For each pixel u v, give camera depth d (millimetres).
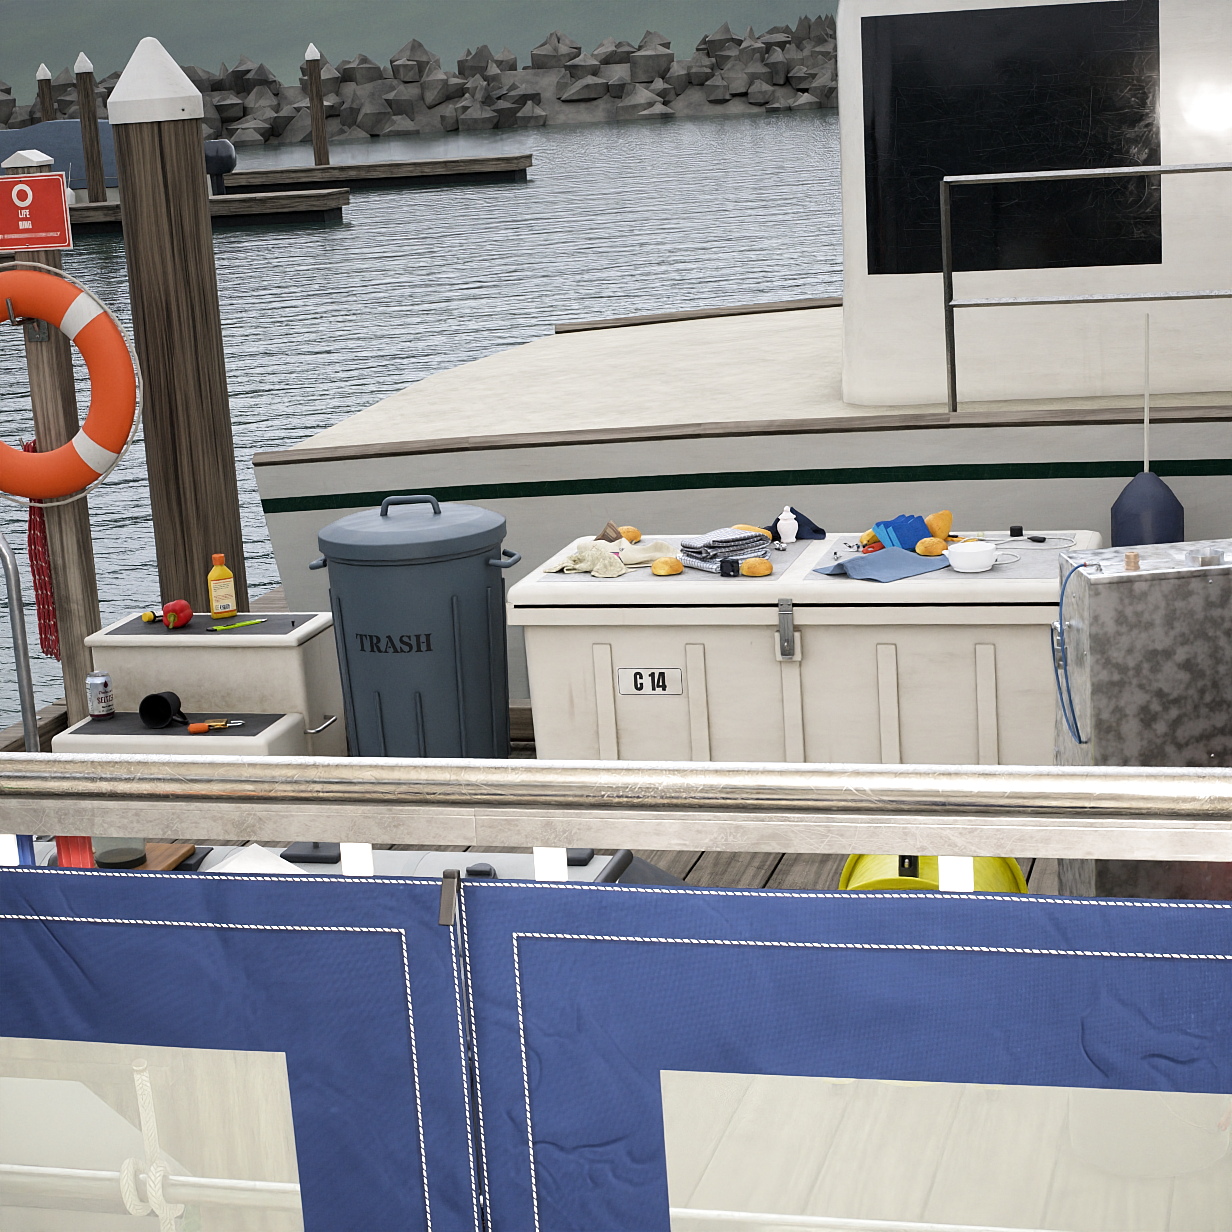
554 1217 1413
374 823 1374
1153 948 1285
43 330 6572
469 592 6072
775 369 8552
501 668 6229
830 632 5699
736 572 5803
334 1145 1441
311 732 6395
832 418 7249
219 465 6903
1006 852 1284
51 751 6813
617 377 8798
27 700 6059
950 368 7136
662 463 7449
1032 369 7476
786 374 8415
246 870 2092
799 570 5833
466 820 1359
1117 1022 1300
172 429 6841
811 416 7551
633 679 5848
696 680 5805
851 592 5642
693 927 1350
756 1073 1360
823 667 5724
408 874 4665
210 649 6445
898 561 5767
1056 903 1293
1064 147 7317
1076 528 7183
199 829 1404
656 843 1333
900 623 5627
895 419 7180
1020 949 1304
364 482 7795
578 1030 1382
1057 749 4837
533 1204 1415
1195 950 1280
